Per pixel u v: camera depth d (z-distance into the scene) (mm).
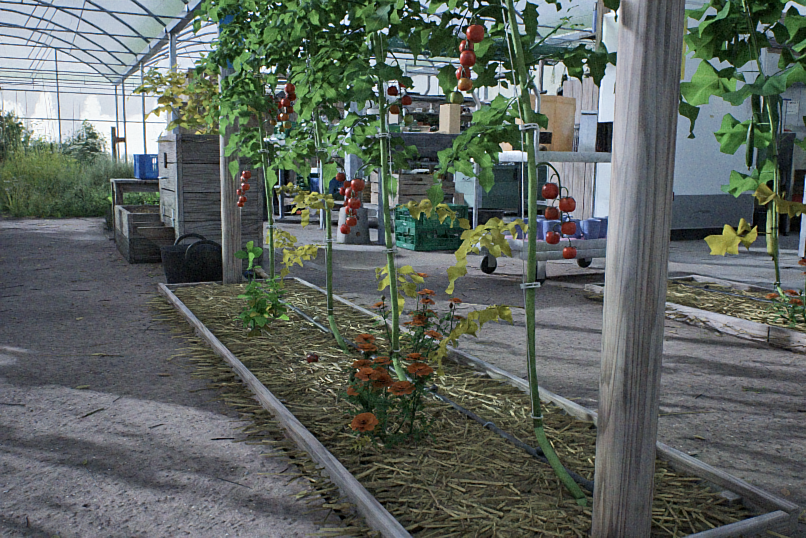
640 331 968
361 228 5266
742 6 2922
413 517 1111
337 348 2059
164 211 3968
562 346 2380
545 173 8300
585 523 1093
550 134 3638
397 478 1231
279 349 2038
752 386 1976
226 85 2583
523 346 2372
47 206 7452
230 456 1463
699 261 4557
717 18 2706
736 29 2796
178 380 1959
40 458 1441
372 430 1358
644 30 917
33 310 2824
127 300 3050
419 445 1369
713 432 1631
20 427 1605
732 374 2087
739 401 1849
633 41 927
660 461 1330
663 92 925
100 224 6475
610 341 992
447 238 4946
